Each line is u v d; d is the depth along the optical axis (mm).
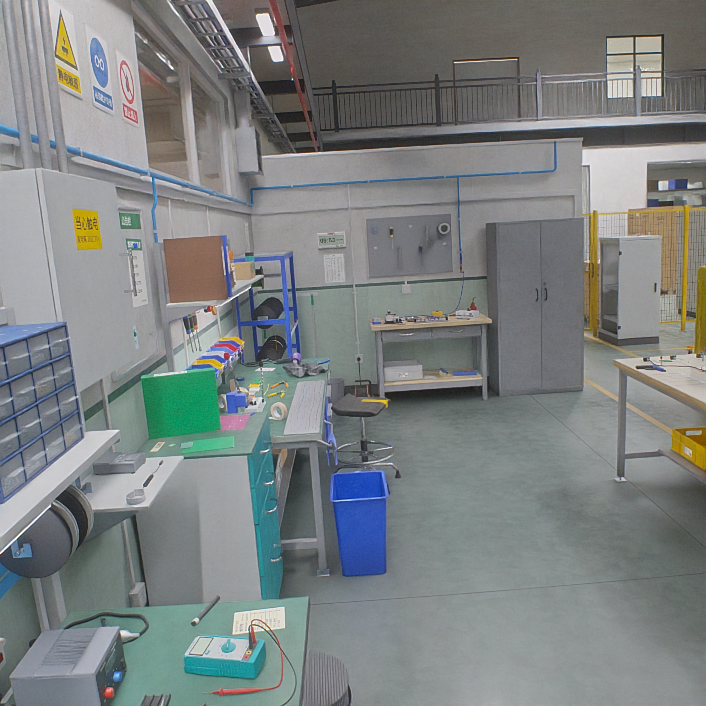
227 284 3229
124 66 2805
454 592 3111
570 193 6642
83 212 1887
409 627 2856
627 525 3662
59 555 1342
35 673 1342
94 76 2438
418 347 6932
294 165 6534
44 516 1324
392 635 2807
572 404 6145
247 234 6260
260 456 2742
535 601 2988
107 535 2296
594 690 2382
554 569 3253
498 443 5193
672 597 2933
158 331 3104
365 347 6917
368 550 3281
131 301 2688
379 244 6686
